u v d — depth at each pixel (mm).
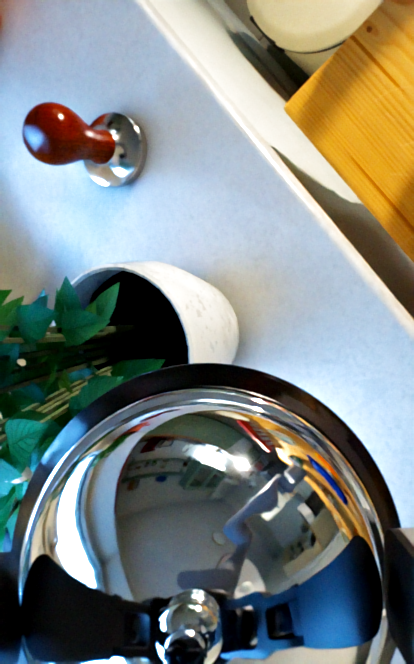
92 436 123
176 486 95
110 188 459
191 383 132
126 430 109
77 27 455
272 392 132
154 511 93
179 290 335
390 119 501
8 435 248
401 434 372
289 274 396
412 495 374
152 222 444
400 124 497
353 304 377
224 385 131
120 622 88
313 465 105
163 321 361
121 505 95
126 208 454
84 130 384
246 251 409
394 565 101
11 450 249
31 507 129
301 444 109
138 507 94
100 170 440
